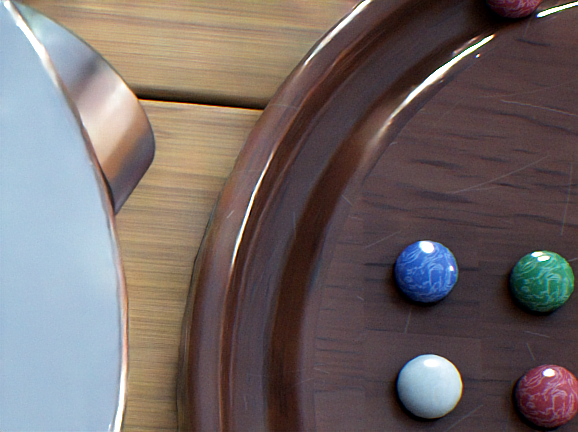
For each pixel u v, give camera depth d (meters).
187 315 0.438
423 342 0.436
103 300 0.241
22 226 0.243
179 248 0.462
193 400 0.422
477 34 0.471
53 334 0.239
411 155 0.453
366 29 0.459
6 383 0.236
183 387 0.431
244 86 0.480
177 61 0.480
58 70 0.261
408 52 0.471
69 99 0.251
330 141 0.460
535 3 0.466
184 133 0.473
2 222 0.243
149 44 0.481
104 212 0.245
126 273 0.459
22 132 0.248
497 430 0.430
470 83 0.461
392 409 0.430
